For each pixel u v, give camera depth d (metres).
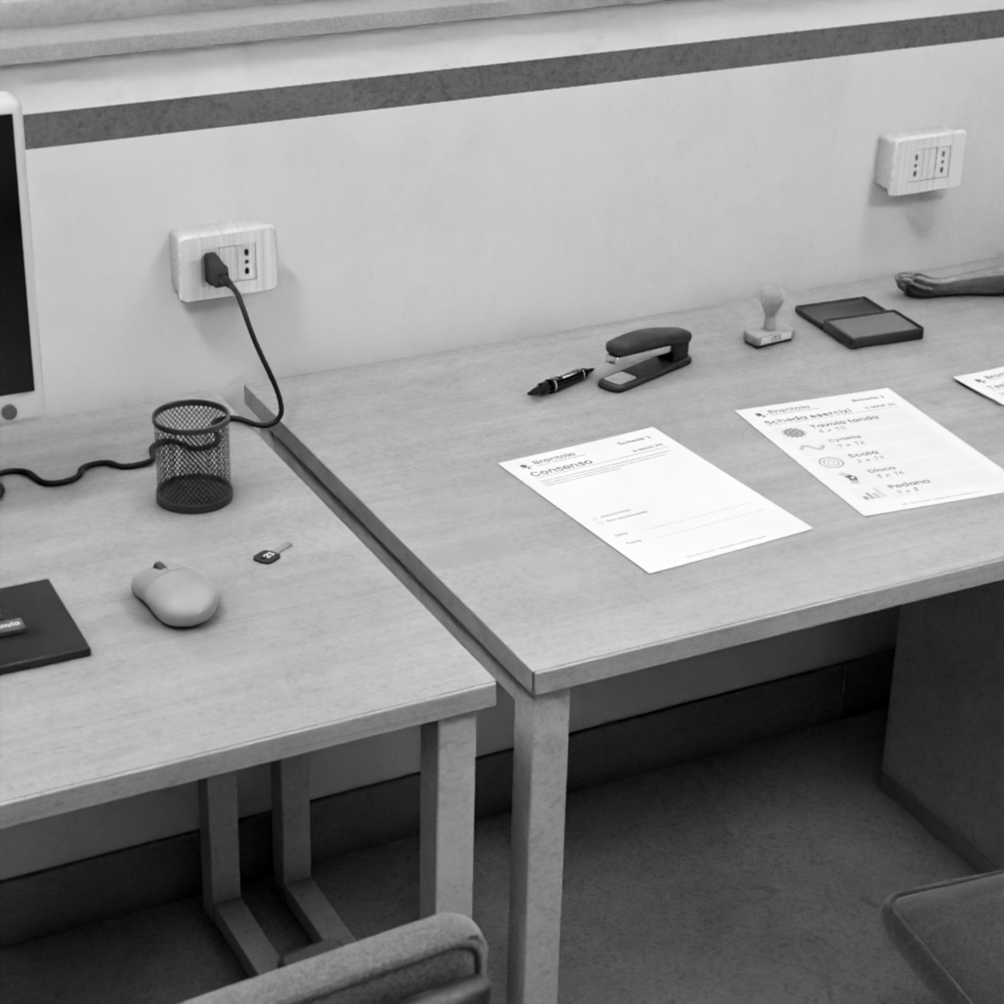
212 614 2.036
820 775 3.170
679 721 3.153
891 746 3.095
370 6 2.491
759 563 2.178
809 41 2.781
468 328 2.718
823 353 2.699
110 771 1.809
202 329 2.545
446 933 1.243
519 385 2.583
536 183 2.677
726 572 2.159
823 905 2.883
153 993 2.688
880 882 2.933
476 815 3.044
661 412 2.519
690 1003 2.693
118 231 2.446
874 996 2.714
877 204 2.944
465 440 2.435
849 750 3.233
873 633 3.282
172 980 2.711
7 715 1.885
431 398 2.541
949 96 2.925
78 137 2.378
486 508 2.278
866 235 2.957
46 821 2.725
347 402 2.525
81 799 1.796
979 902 2.126
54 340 2.464
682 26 2.683
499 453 2.405
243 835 2.866
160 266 2.487
